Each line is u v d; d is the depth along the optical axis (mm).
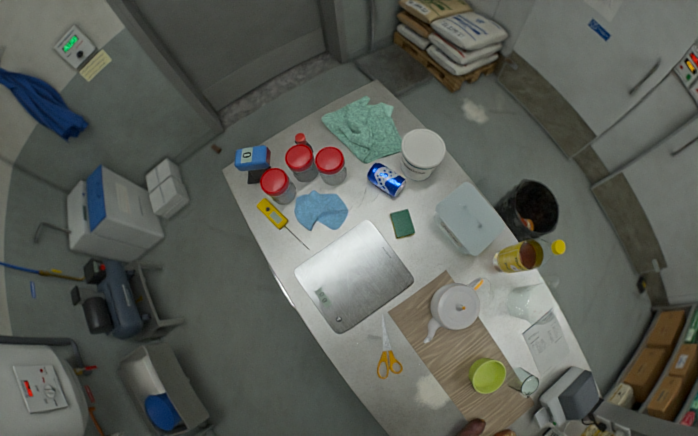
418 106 1948
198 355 1499
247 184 868
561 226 1598
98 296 969
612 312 1346
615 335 1280
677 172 757
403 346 691
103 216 1163
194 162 1943
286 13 1612
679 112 612
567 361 612
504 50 1755
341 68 2117
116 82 1022
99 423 580
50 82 643
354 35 1894
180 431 866
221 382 1438
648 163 986
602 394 1134
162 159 1779
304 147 764
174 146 1768
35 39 385
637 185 1150
